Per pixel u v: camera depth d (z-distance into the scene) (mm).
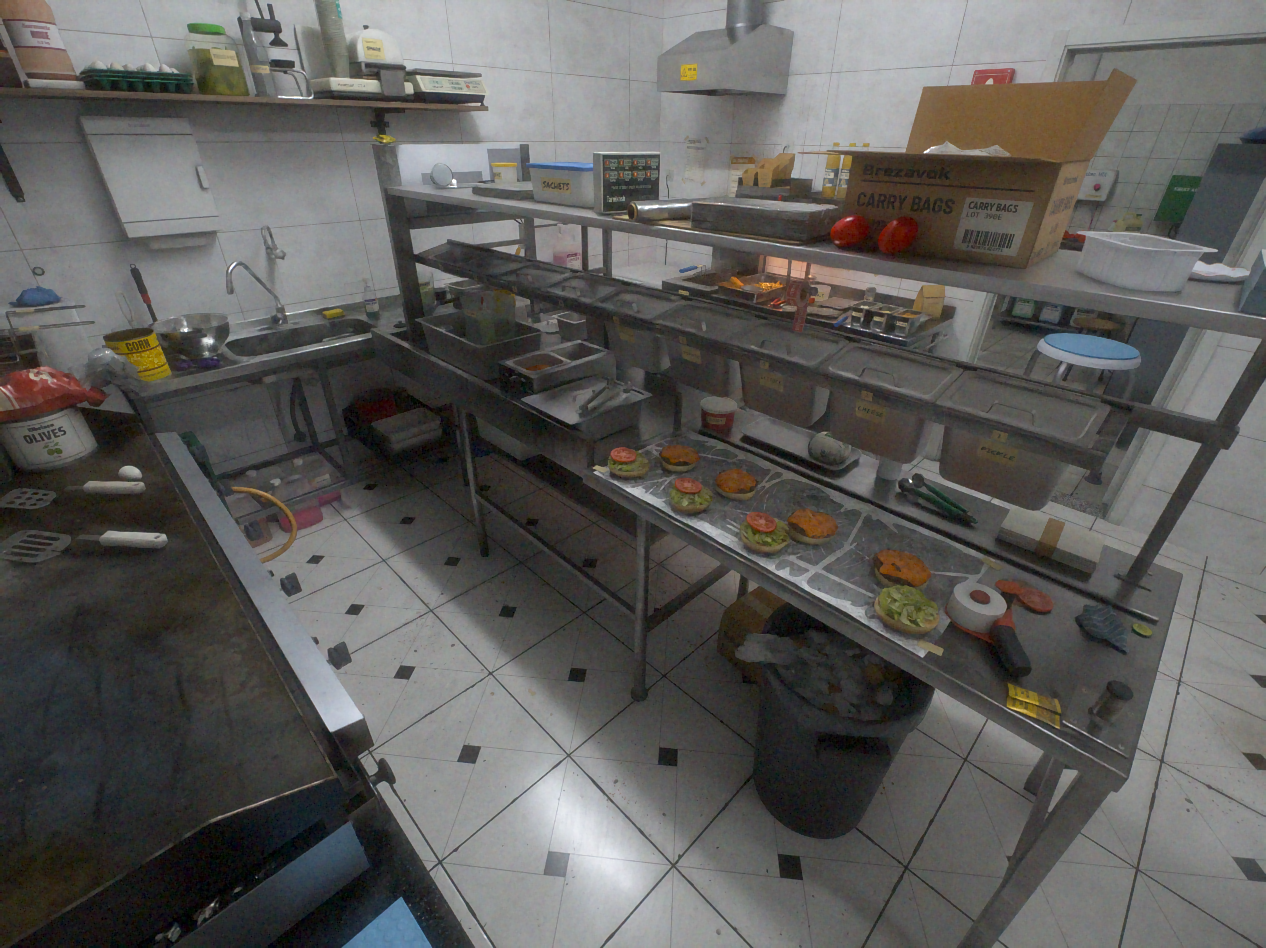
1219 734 1916
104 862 728
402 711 1962
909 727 1321
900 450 1314
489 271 2218
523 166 2762
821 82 3231
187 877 714
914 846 1605
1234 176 3033
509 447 2711
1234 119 4583
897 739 1369
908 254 1131
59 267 2258
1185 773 1796
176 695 946
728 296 3481
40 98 2046
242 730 892
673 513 1487
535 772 1781
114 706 926
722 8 3480
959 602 1144
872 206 1150
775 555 1351
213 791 809
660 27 3797
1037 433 1055
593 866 1553
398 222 2454
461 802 1698
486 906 1469
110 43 2134
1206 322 797
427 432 3107
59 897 693
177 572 1209
